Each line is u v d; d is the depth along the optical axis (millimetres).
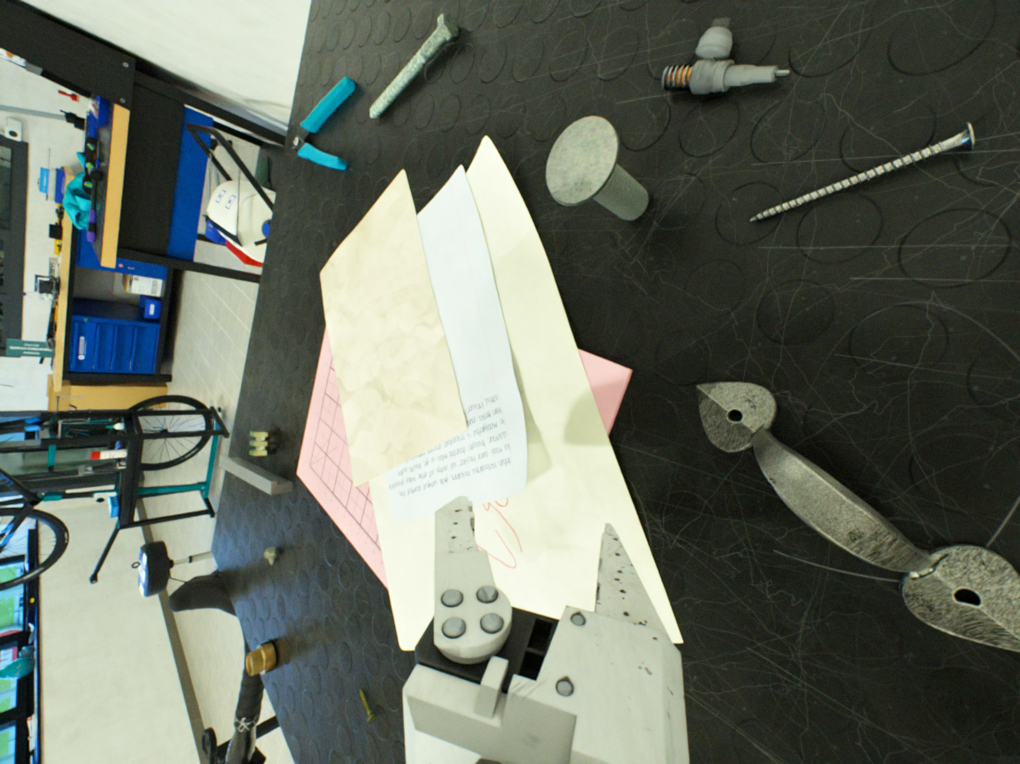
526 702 96
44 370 4476
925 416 134
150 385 4714
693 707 177
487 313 256
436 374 284
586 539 209
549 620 122
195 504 3945
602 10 213
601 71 213
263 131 1820
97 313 4131
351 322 361
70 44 1361
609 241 207
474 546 155
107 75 1440
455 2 288
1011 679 121
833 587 147
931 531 132
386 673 321
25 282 4125
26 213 3950
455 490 270
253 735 554
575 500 213
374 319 336
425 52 293
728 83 168
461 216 276
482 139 268
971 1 129
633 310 198
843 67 149
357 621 350
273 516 470
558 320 223
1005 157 124
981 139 127
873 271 143
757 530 163
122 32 1216
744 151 169
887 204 141
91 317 4014
